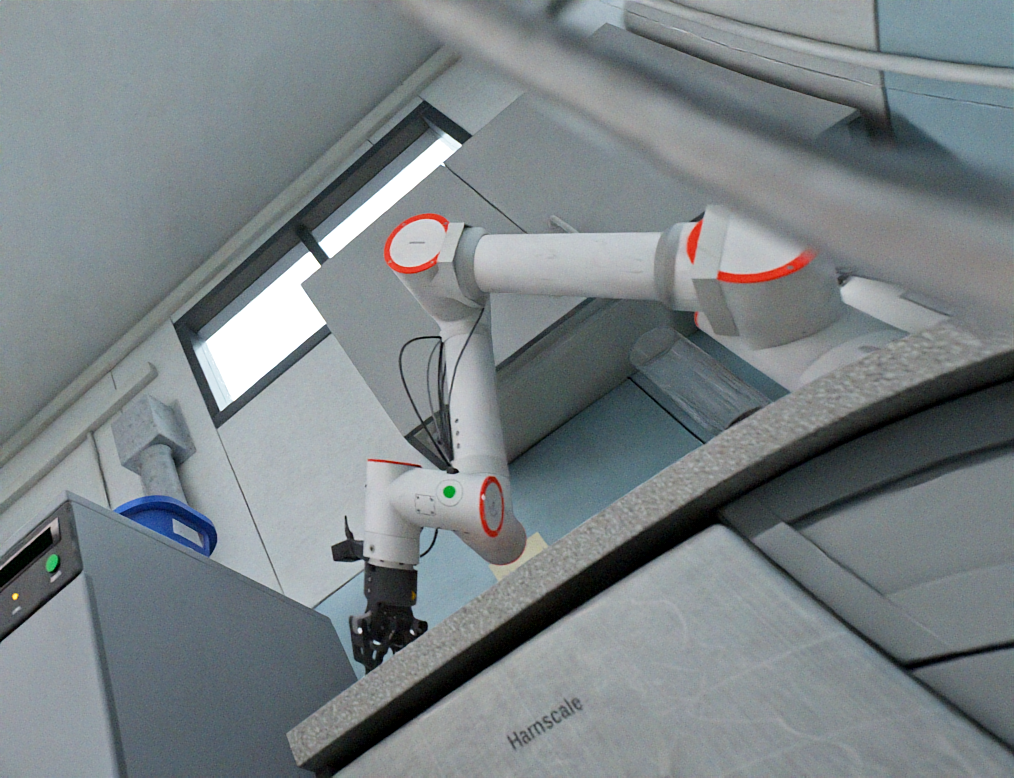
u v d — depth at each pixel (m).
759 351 1.016
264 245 2.493
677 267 0.972
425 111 2.332
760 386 1.421
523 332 1.420
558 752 0.810
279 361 2.179
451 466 1.075
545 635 0.865
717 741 0.753
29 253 2.442
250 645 1.214
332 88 2.419
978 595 0.757
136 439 2.210
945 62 1.158
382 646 1.054
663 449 1.458
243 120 2.390
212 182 2.489
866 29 1.200
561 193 1.524
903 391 0.804
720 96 0.189
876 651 0.740
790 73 1.378
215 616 1.189
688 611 0.802
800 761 0.727
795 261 0.890
